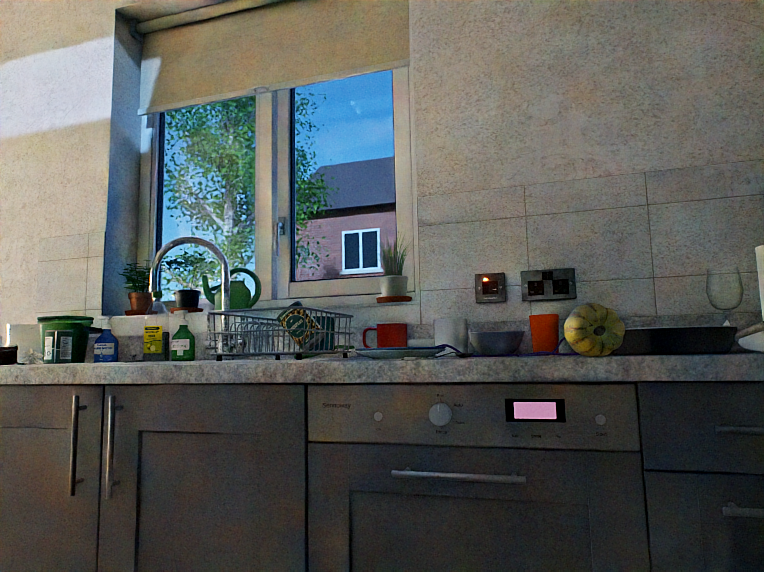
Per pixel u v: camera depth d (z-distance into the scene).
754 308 1.354
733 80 1.432
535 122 1.579
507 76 1.619
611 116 1.516
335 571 1.011
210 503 1.110
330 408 1.047
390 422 1.008
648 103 1.490
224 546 1.090
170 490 1.142
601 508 0.887
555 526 0.912
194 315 1.854
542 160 1.561
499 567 0.932
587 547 0.894
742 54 1.432
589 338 0.883
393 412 1.008
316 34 1.961
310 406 1.060
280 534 1.049
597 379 0.891
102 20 2.142
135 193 2.177
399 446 1.000
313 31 1.966
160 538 1.137
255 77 2.021
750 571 0.823
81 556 1.184
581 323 0.889
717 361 0.841
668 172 1.449
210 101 2.062
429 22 1.715
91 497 1.193
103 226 2.027
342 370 1.028
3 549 1.260
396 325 1.382
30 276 2.111
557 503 0.915
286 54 1.991
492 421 0.952
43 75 2.208
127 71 2.173
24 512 1.253
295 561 1.034
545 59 1.590
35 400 1.271
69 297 2.030
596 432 0.900
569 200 1.518
